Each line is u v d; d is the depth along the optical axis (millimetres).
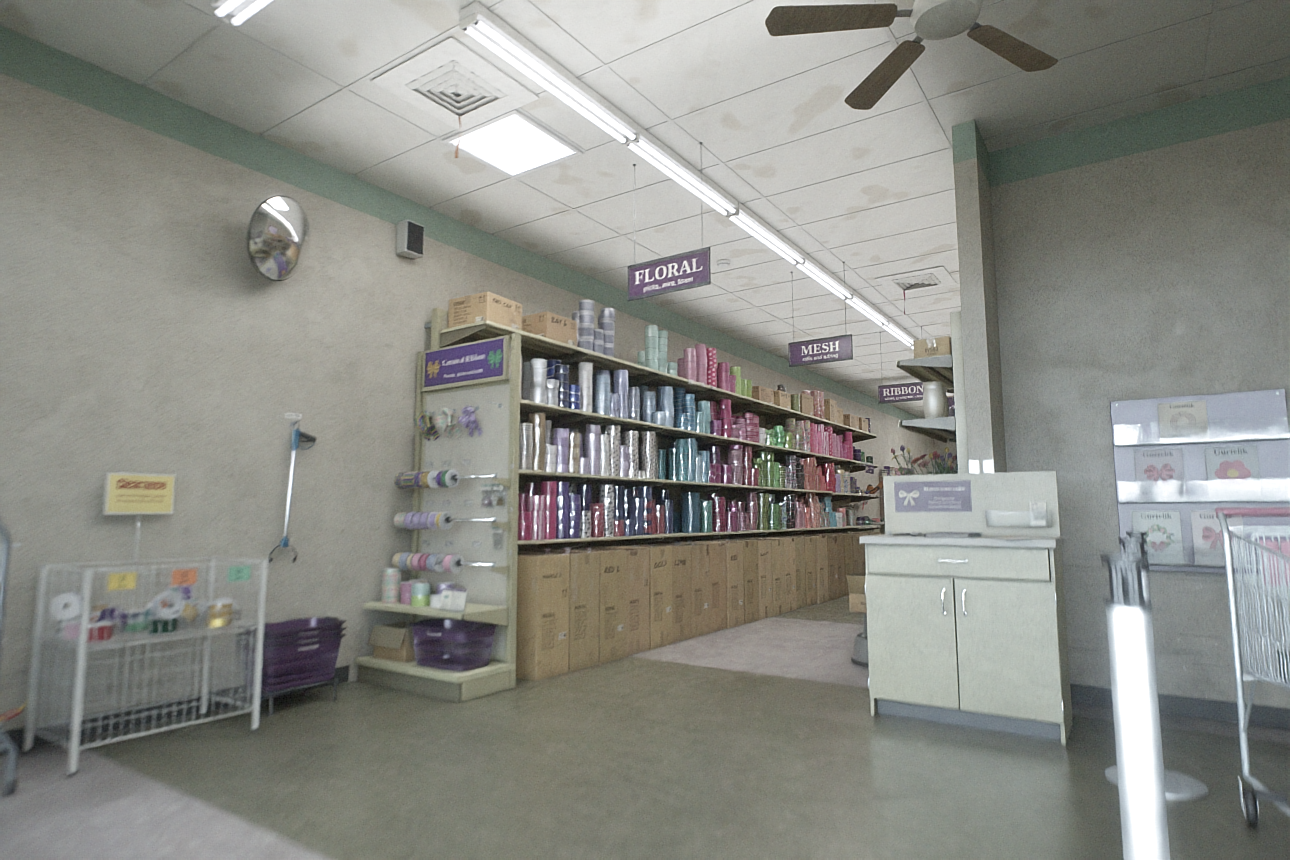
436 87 3730
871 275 6749
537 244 5958
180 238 3842
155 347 3710
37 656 3194
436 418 4750
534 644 4524
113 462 3526
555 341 5364
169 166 3820
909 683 3605
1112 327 4001
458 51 3454
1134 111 4002
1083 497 4006
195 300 3883
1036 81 3724
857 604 4965
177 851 2222
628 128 4058
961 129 4113
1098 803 2577
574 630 4805
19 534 3214
